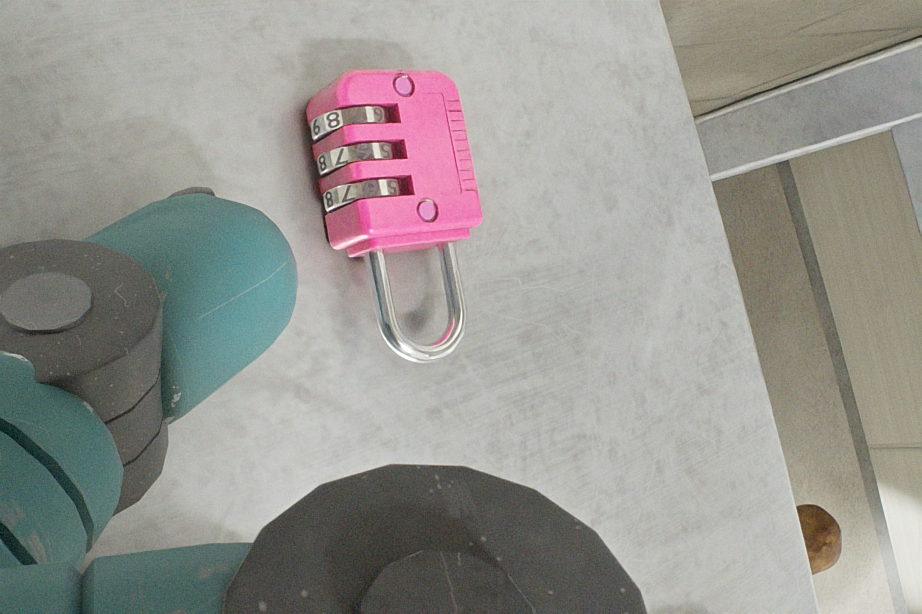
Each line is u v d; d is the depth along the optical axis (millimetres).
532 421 220
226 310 140
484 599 58
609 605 60
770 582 263
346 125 183
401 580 58
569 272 232
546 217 230
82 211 166
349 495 63
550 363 225
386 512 63
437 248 200
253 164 187
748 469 263
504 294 220
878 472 984
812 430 834
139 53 176
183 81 180
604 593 61
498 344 217
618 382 237
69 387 114
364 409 195
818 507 767
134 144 173
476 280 216
